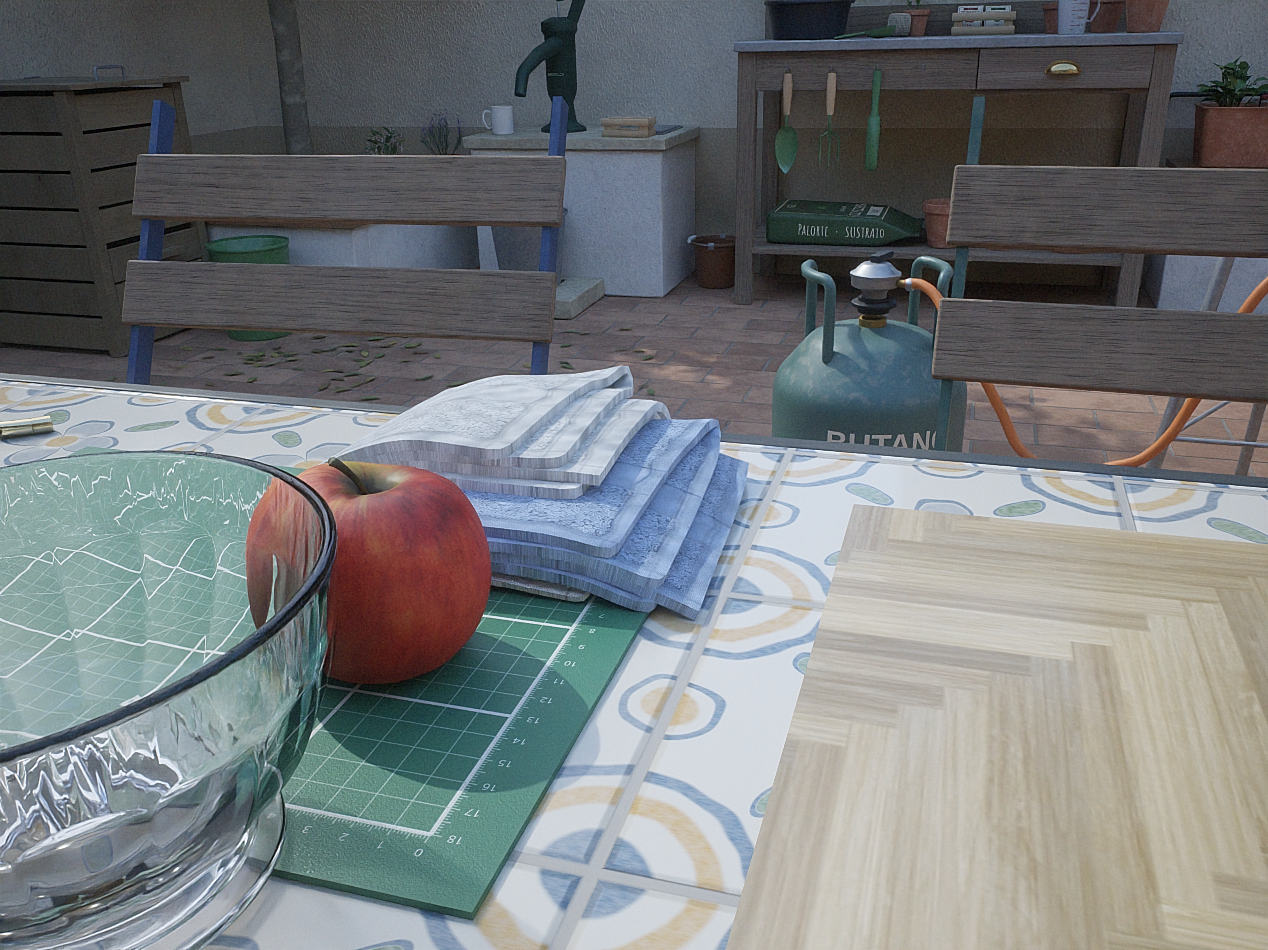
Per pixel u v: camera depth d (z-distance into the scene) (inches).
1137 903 9.39
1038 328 30.81
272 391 119.57
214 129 176.12
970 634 13.52
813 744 11.54
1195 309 141.56
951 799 10.68
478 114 173.91
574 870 9.95
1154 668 12.73
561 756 11.35
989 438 101.22
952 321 31.54
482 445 15.26
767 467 18.83
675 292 159.21
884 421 62.25
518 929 9.32
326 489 12.04
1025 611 14.01
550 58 154.58
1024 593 14.45
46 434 21.24
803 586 14.84
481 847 10.12
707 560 15.14
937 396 62.85
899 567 15.21
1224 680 12.48
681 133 154.10
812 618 14.04
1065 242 30.75
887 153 158.08
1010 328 31.04
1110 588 14.53
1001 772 11.05
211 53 173.84
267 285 38.52
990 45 129.77
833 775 11.06
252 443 20.51
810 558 15.61
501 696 12.39
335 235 142.80
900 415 62.17
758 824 10.46
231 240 141.97
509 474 15.35
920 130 155.63
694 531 15.67
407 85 175.58
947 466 18.69
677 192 157.88
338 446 20.26
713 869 9.92
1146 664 12.82
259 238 143.09
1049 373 30.64
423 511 11.87
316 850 10.13
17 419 22.11
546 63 155.61
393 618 11.63
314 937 9.29
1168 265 140.55
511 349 133.06
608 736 11.81
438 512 11.97
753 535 16.35
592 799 10.85
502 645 13.41
